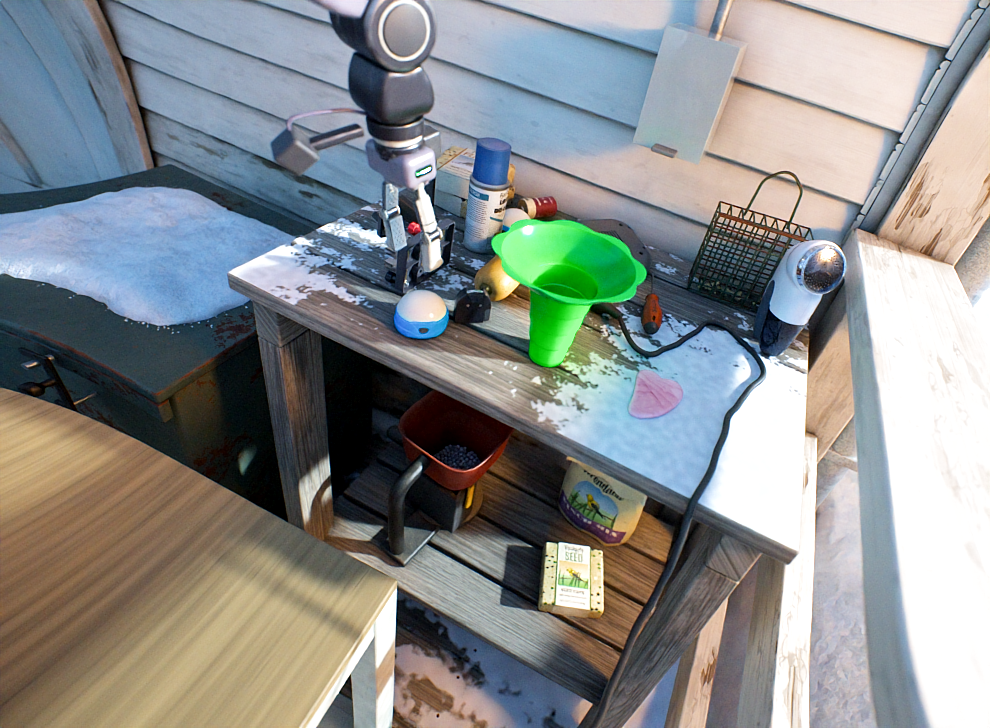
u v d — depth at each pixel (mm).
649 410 557
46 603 495
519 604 926
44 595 499
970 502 358
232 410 833
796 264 613
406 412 920
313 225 1202
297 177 1151
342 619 520
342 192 1123
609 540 1031
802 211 783
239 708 452
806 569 627
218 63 1082
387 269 667
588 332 652
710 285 806
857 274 632
